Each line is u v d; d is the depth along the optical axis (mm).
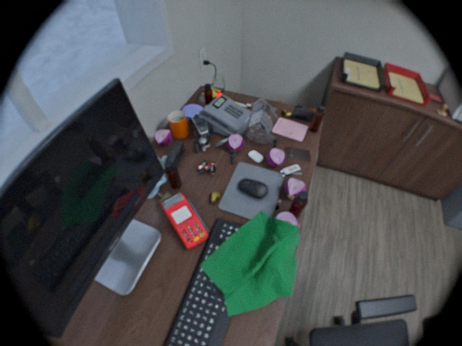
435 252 1343
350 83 1216
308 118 994
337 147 1558
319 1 1236
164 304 571
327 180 1719
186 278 613
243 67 1812
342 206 1580
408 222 1490
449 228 1443
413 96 1165
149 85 830
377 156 1478
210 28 1127
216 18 1149
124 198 551
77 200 416
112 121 454
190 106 997
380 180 1674
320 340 732
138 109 815
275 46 1578
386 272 1289
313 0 1245
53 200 365
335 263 1337
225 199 763
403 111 1162
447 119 1069
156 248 664
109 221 518
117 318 544
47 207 356
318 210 1562
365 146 1456
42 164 331
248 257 629
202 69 1187
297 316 1165
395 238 1422
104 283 588
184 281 608
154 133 961
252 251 639
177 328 520
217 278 594
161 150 909
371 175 1633
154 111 913
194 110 981
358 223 1497
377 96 1162
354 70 1300
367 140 1413
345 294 1225
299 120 1021
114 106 448
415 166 1404
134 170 562
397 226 1474
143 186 614
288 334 1112
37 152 318
